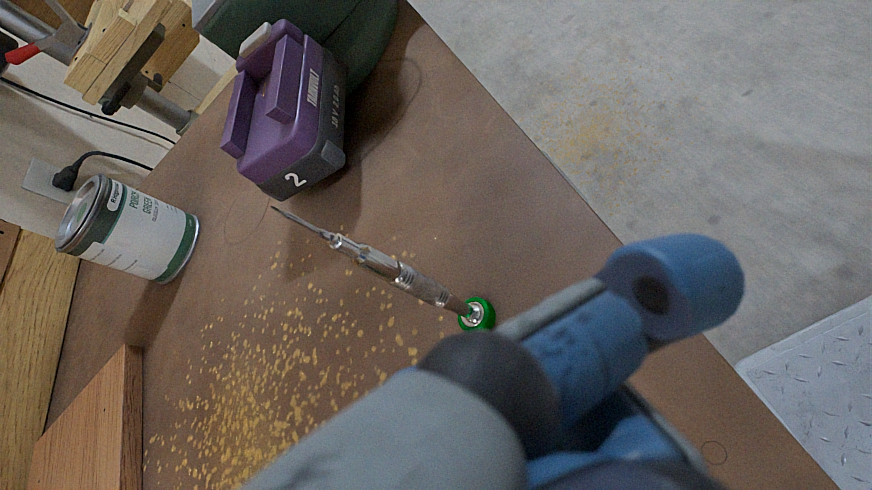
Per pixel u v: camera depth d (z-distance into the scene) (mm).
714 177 1066
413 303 274
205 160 566
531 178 258
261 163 321
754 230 976
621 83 1320
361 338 289
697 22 1249
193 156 597
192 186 559
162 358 435
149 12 661
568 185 242
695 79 1189
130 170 978
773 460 153
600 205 1211
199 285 447
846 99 968
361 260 168
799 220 935
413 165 324
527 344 53
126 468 371
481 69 1714
